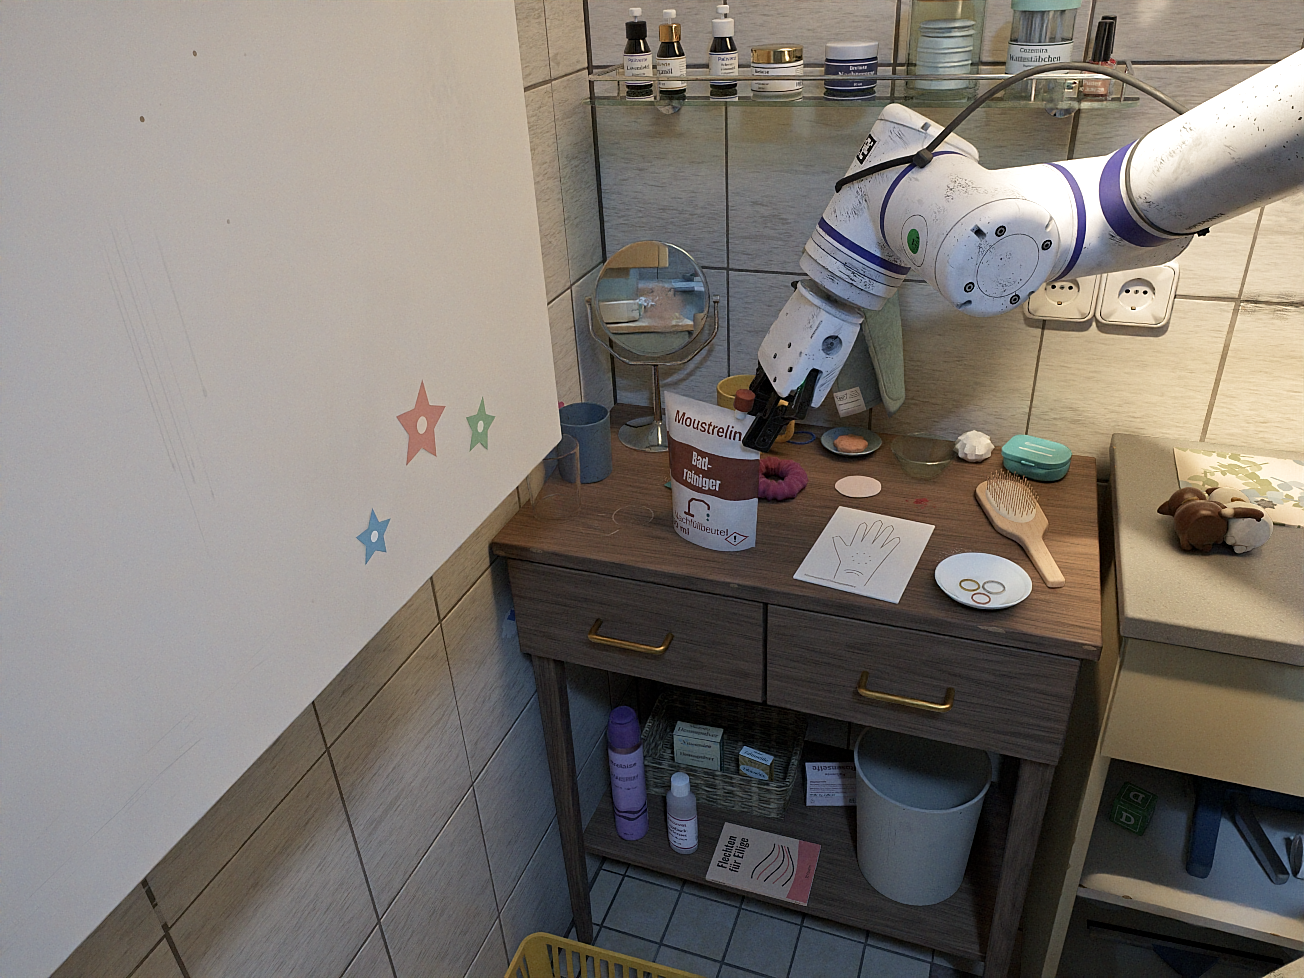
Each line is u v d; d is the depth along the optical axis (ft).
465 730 3.839
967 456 4.093
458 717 3.774
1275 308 3.616
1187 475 3.666
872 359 4.018
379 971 3.476
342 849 3.160
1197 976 4.376
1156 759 3.254
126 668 1.475
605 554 3.660
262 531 1.713
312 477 1.819
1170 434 3.976
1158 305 3.713
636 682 5.745
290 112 1.641
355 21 1.762
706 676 3.748
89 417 1.358
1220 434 3.906
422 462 2.162
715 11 3.799
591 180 4.251
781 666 3.590
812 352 3.122
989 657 3.251
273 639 1.778
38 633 1.328
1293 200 3.432
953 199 2.572
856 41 3.533
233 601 1.669
